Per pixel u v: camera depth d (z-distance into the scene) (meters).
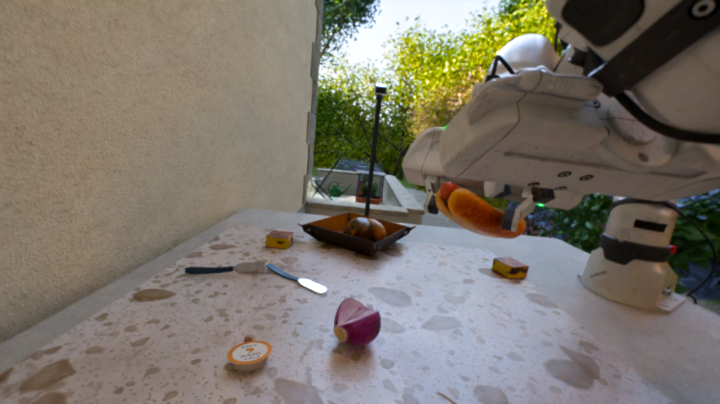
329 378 0.376
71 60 0.485
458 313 0.558
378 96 1.056
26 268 0.450
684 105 0.129
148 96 0.660
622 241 0.669
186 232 0.861
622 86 0.145
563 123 0.166
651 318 0.612
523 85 0.155
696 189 0.217
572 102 0.165
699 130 0.131
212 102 0.929
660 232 0.634
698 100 0.125
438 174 0.368
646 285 0.649
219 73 0.953
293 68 1.818
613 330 0.552
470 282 0.699
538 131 0.169
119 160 0.600
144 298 0.510
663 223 0.630
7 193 0.416
